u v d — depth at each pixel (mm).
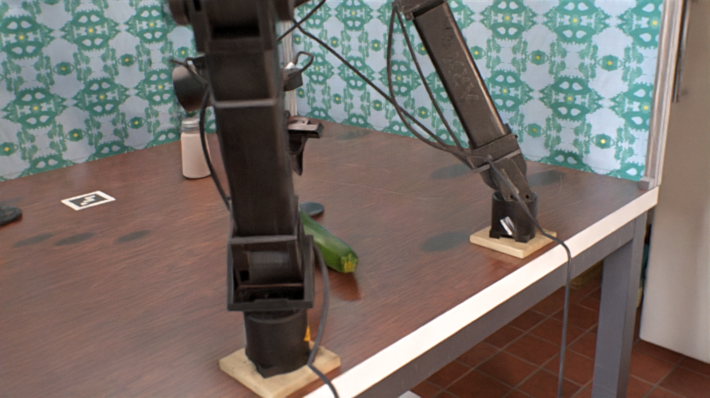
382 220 1036
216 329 744
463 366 2241
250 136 539
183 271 890
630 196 1092
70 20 1342
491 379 2165
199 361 685
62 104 1366
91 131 1420
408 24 1434
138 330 749
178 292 833
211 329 744
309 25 1658
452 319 771
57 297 833
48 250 976
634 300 1200
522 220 897
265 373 629
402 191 1161
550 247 915
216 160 1395
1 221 1076
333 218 1052
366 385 683
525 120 1291
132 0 1423
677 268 2105
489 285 817
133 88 1466
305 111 1757
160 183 1260
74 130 1394
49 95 1344
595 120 1189
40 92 1331
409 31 1437
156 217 1088
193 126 1250
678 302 2131
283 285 656
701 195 1993
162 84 1512
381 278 847
